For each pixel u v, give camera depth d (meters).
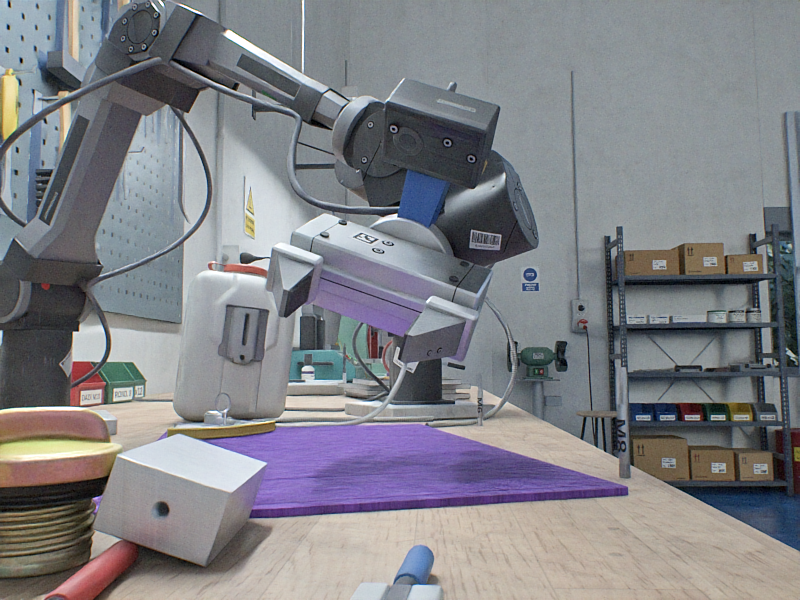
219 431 0.590
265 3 2.913
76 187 0.666
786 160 5.654
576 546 0.250
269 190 2.948
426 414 0.817
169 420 0.843
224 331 0.796
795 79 5.712
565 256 5.676
